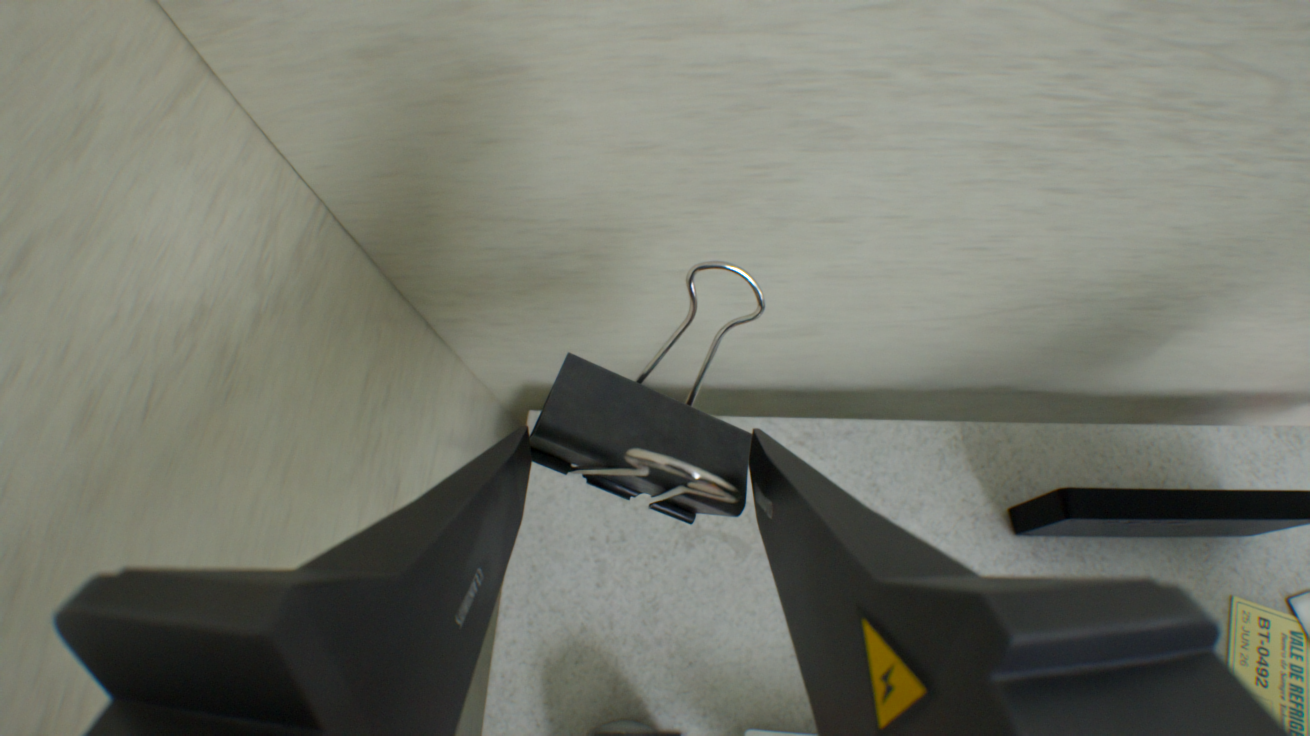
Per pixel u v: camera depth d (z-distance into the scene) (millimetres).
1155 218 231
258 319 222
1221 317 301
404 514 85
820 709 89
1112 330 327
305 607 51
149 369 170
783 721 303
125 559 159
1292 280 259
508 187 246
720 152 221
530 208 259
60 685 133
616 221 265
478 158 230
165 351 177
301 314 249
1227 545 309
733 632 327
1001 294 301
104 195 151
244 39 175
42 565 131
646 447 122
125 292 160
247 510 215
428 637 78
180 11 162
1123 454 344
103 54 144
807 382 429
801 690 309
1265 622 285
